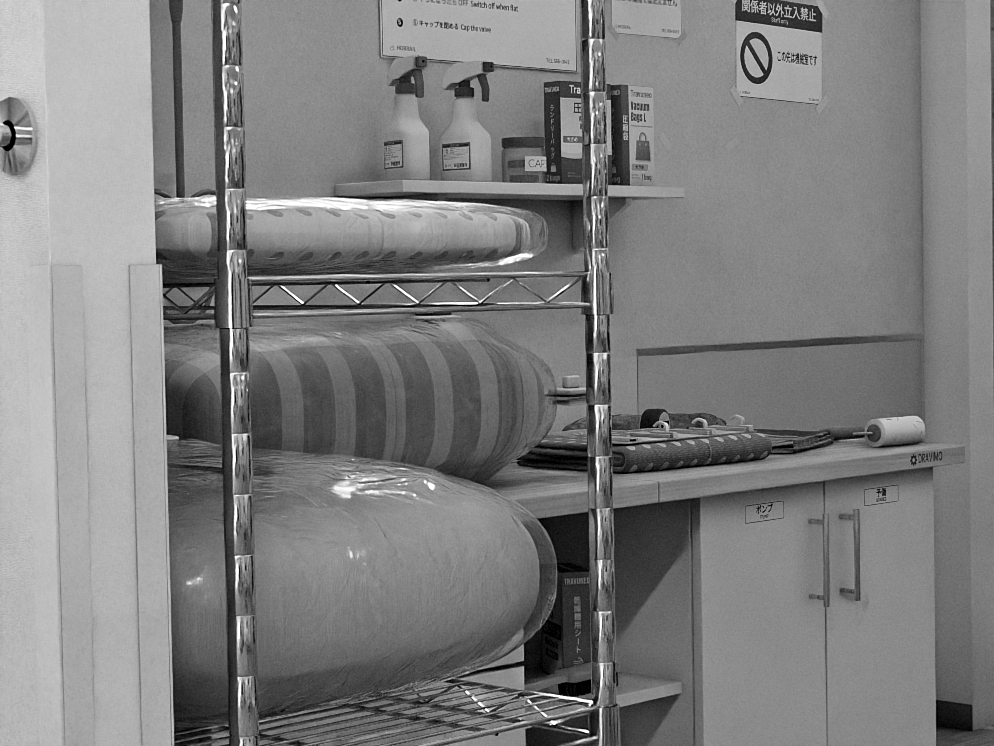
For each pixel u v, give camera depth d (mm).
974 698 4924
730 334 4472
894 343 4883
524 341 4042
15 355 1694
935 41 4911
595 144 2096
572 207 4124
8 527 1712
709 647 3314
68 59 1665
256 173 3586
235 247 1784
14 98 1670
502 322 4000
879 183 4835
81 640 1679
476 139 3765
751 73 4505
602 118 2097
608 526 2113
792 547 3457
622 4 4217
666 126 4318
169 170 3461
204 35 3505
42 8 1648
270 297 3611
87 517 1681
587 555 3457
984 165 4916
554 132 3963
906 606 3685
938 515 4961
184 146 3481
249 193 3576
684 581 3319
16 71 1676
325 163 3691
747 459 3445
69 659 1671
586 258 2105
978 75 4892
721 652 3335
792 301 4618
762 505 3400
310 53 3663
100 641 1695
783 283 4595
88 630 1683
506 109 3997
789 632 3455
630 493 3103
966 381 4893
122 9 1699
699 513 3295
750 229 4512
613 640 2121
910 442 3717
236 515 1793
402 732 2013
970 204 4878
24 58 1667
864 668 3602
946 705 4965
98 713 1695
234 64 1779
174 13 3404
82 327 1674
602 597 2114
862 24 4779
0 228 1701
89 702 1685
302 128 3654
